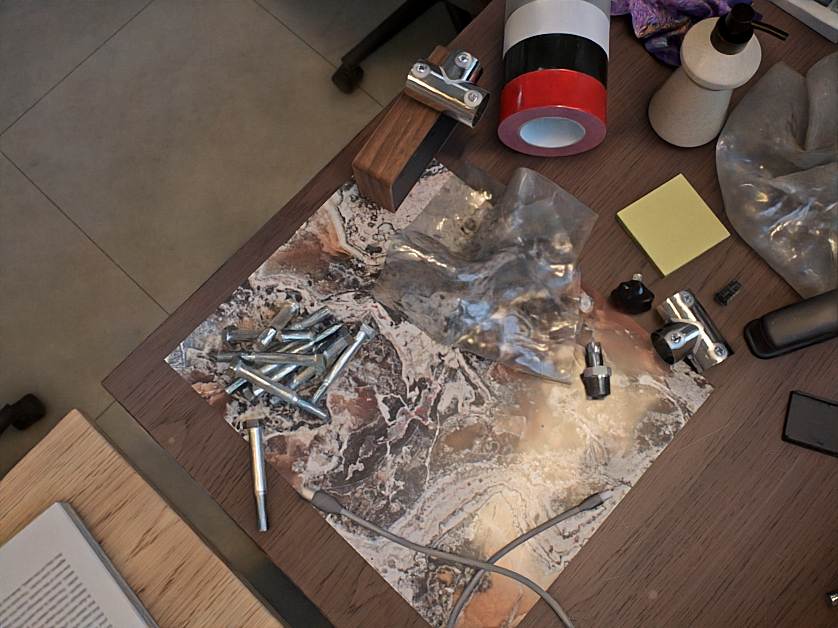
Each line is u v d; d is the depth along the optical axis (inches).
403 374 29.22
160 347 29.95
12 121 65.61
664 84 30.17
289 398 28.01
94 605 26.56
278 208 62.52
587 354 29.16
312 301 30.16
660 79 32.25
